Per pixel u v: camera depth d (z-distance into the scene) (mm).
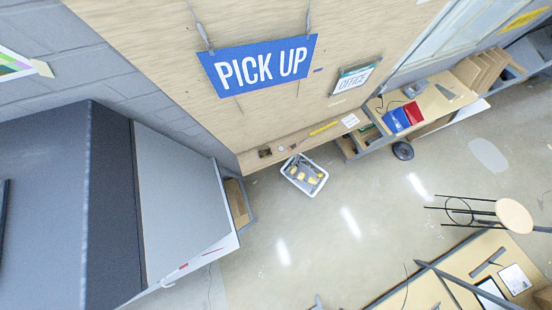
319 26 439
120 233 309
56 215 267
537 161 2043
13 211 267
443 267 1379
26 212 267
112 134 380
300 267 1528
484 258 1414
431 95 1279
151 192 423
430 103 1247
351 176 1892
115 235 300
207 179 799
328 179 1869
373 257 1578
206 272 1491
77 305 224
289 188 1815
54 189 283
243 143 935
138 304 1388
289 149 1052
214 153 962
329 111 1051
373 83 940
